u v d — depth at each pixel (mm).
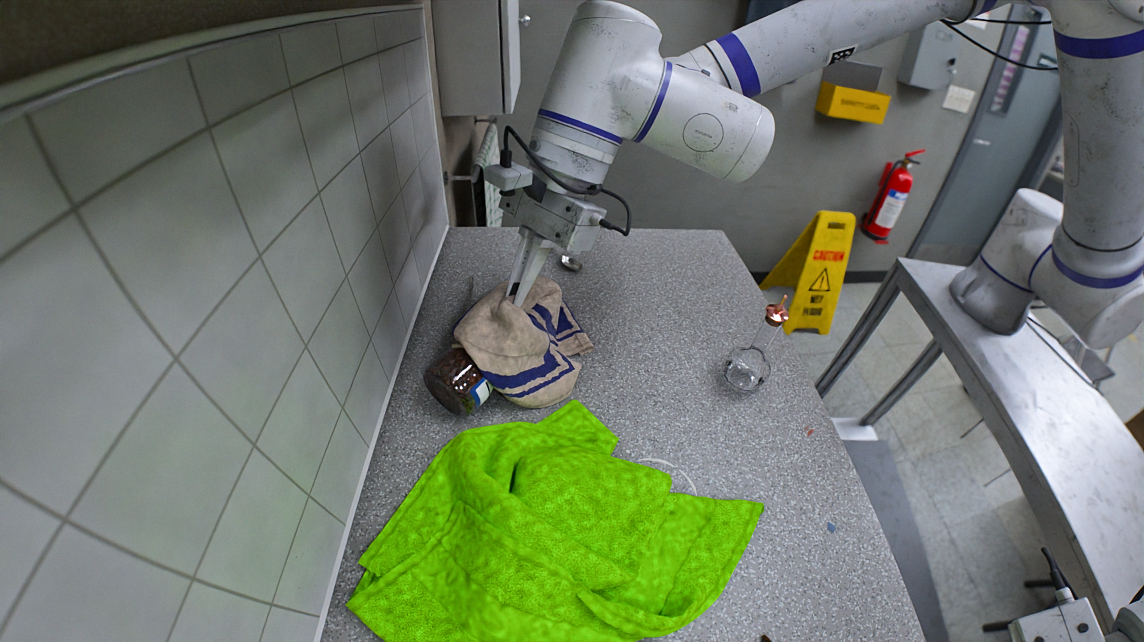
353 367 402
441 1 662
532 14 1292
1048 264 390
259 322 251
